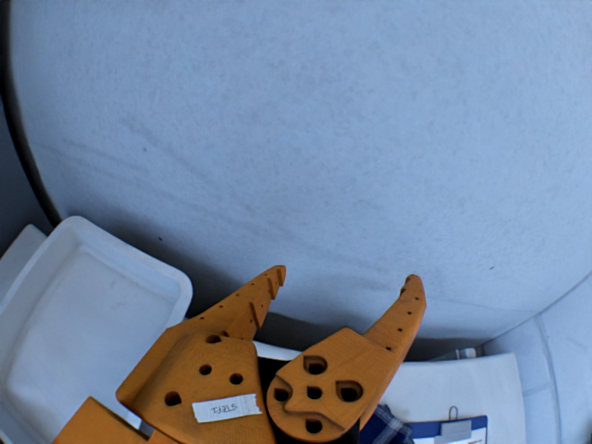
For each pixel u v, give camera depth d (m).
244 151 0.167
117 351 0.152
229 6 0.093
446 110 0.119
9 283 0.110
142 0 0.082
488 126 0.117
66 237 0.178
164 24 0.099
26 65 0.088
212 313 0.076
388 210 0.185
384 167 0.159
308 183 0.179
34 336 0.099
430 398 0.209
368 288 0.275
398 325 0.063
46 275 0.143
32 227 0.179
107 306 0.179
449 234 0.193
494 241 0.189
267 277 0.103
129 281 0.213
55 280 0.157
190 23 0.100
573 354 0.158
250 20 0.100
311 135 0.151
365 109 0.132
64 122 0.154
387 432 0.155
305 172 0.173
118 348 0.155
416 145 0.142
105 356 0.141
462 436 0.151
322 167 0.167
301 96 0.133
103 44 0.102
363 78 0.119
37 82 0.111
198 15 0.097
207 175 0.187
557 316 0.261
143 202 0.225
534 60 0.069
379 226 0.199
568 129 0.085
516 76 0.084
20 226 0.193
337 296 0.298
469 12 0.069
